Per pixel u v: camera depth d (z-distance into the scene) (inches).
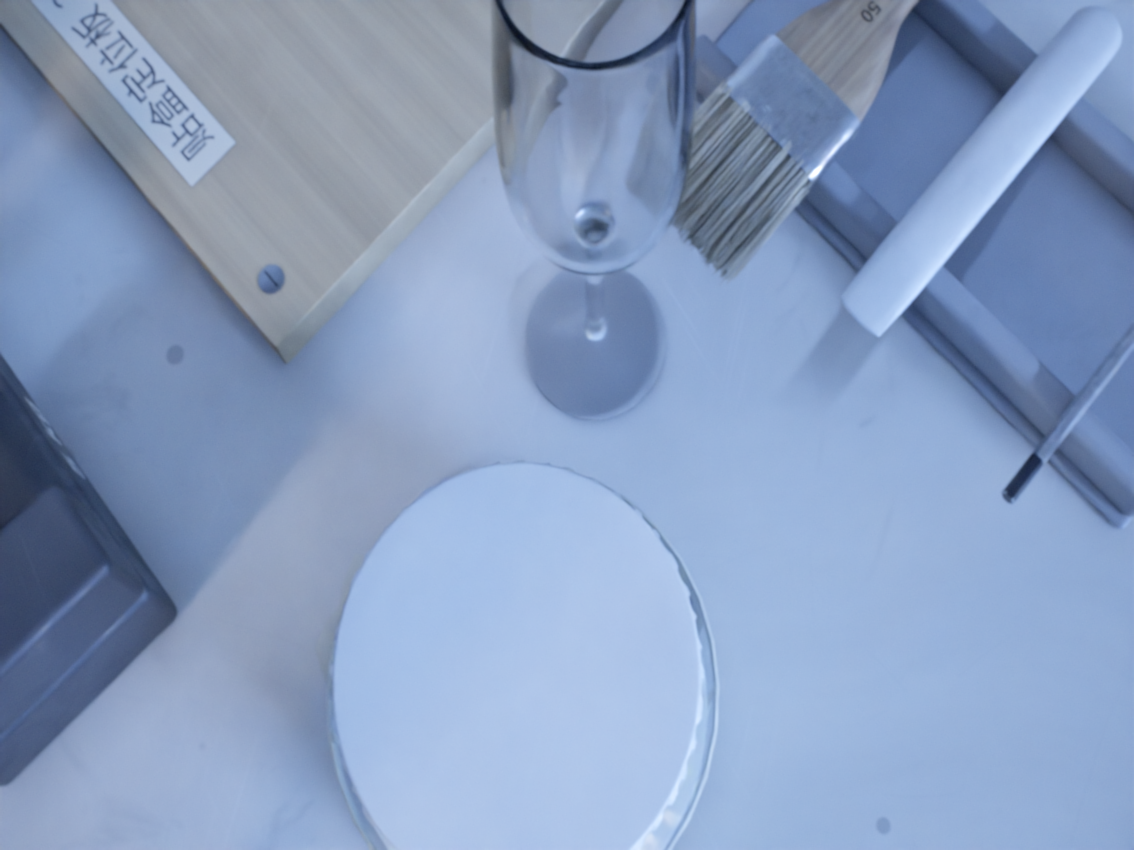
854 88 19.85
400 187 20.25
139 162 20.46
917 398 19.90
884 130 20.93
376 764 14.50
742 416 19.88
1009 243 20.37
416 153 20.40
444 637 14.86
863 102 19.85
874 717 18.65
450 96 20.65
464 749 14.52
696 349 20.19
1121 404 19.63
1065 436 18.68
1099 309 20.04
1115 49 20.15
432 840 14.27
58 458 18.48
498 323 20.38
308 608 19.25
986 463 19.60
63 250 20.88
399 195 20.21
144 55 20.95
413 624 14.90
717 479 19.63
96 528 17.17
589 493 15.26
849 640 18.95
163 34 21.07
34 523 16.61
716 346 20.19
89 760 18.74
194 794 18.58
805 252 20.58
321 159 20.41
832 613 19.06
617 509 15.21
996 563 19.20
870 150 20.85
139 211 21.03
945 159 20.77
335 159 20.40
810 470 19.63
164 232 20.92
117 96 20.76
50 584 16.40
